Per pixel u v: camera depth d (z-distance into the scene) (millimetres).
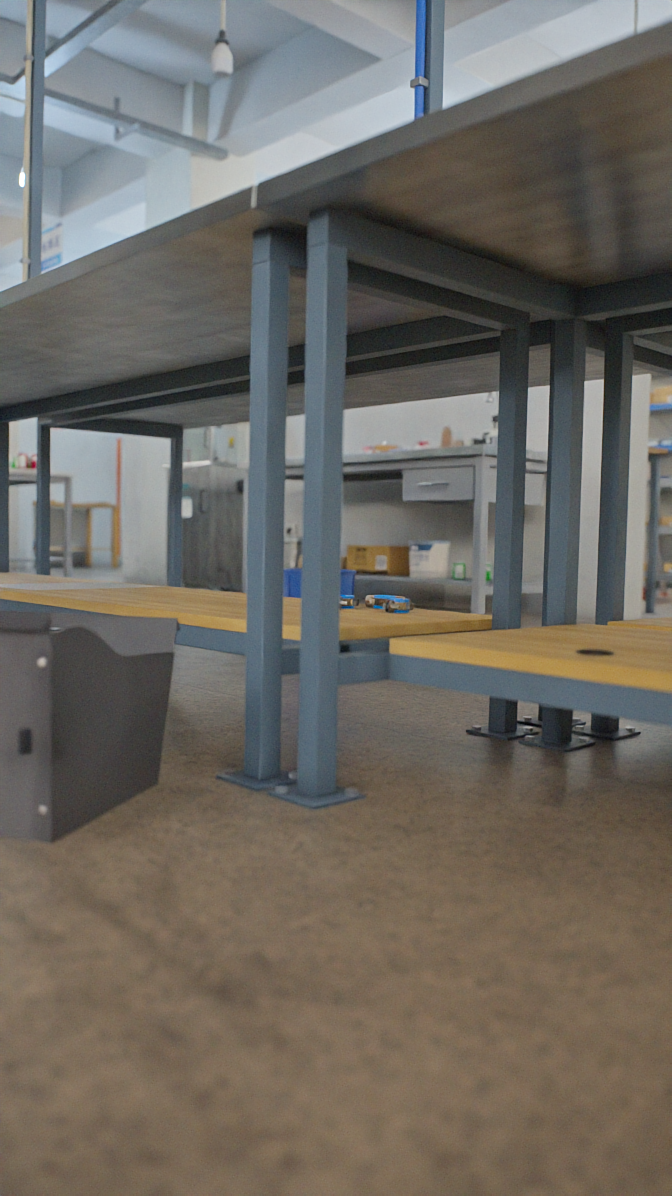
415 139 1094
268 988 782
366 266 1518
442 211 1309
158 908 947
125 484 7943
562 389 1717
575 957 851
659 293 1573
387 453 4699
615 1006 760
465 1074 658
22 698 1136
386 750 1692
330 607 1344
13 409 3370
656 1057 682
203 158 6846
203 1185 536
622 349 1806
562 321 1712
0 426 3463
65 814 1167
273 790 1383
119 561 11402
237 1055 677
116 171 7775
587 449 4734
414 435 5574
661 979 809
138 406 3064
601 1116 609
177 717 1959
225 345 2267
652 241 1411
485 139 1067
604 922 933
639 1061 677
